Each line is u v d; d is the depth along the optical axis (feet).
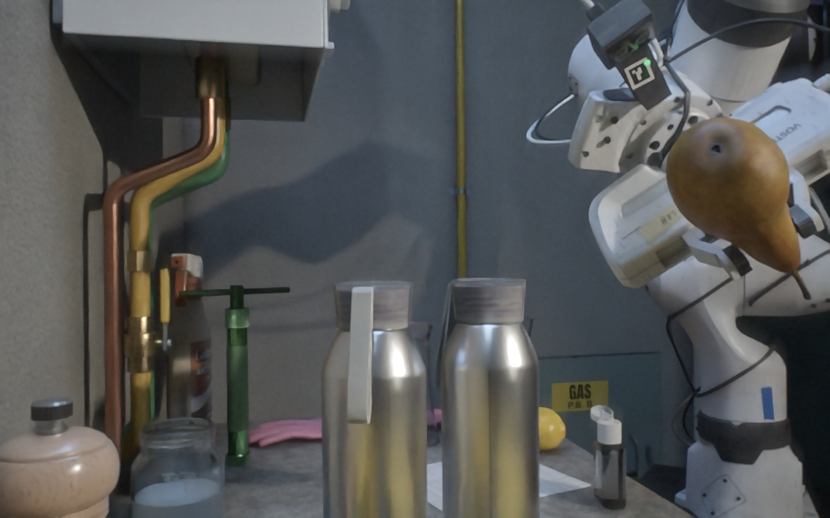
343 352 1.348
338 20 5.188
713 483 3.125
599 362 5.652
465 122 5.413
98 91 2.442
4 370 1.550
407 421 1.340
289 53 3.159
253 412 5.032
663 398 5.800
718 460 3.114
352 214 5.205
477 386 1.421
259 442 2.858
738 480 3.048
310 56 2.627
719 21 1.961
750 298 3.064
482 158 5.443
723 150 1.357
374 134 5.246
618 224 1.784
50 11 1.905
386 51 5.271
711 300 3.099
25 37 1.705
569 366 5.591
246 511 2.176
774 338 6.106
